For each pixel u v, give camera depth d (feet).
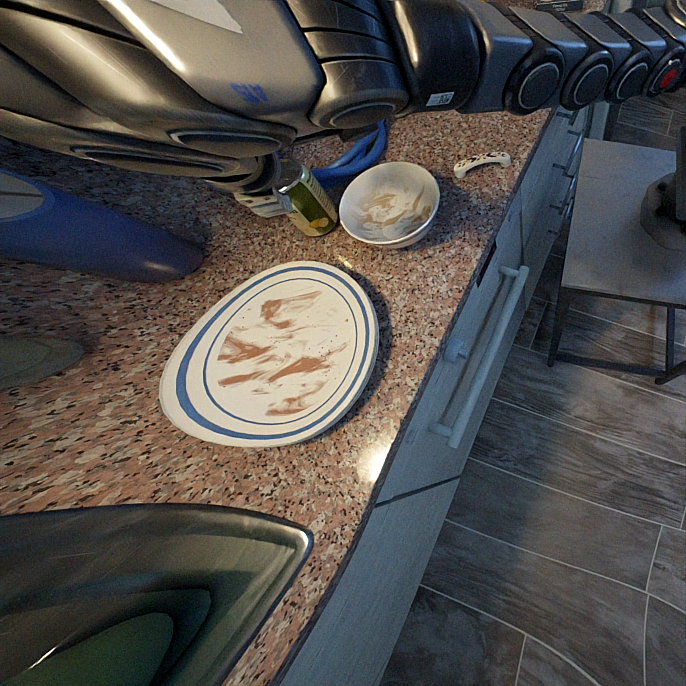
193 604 1.280
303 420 1.370
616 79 0.892
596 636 3.518
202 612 1.272
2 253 1.482
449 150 2.003
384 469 1.425
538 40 0.665
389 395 1.507
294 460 1.396
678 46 0.967
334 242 1.775
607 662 3.471
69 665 1.156
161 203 1.837
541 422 4.298
